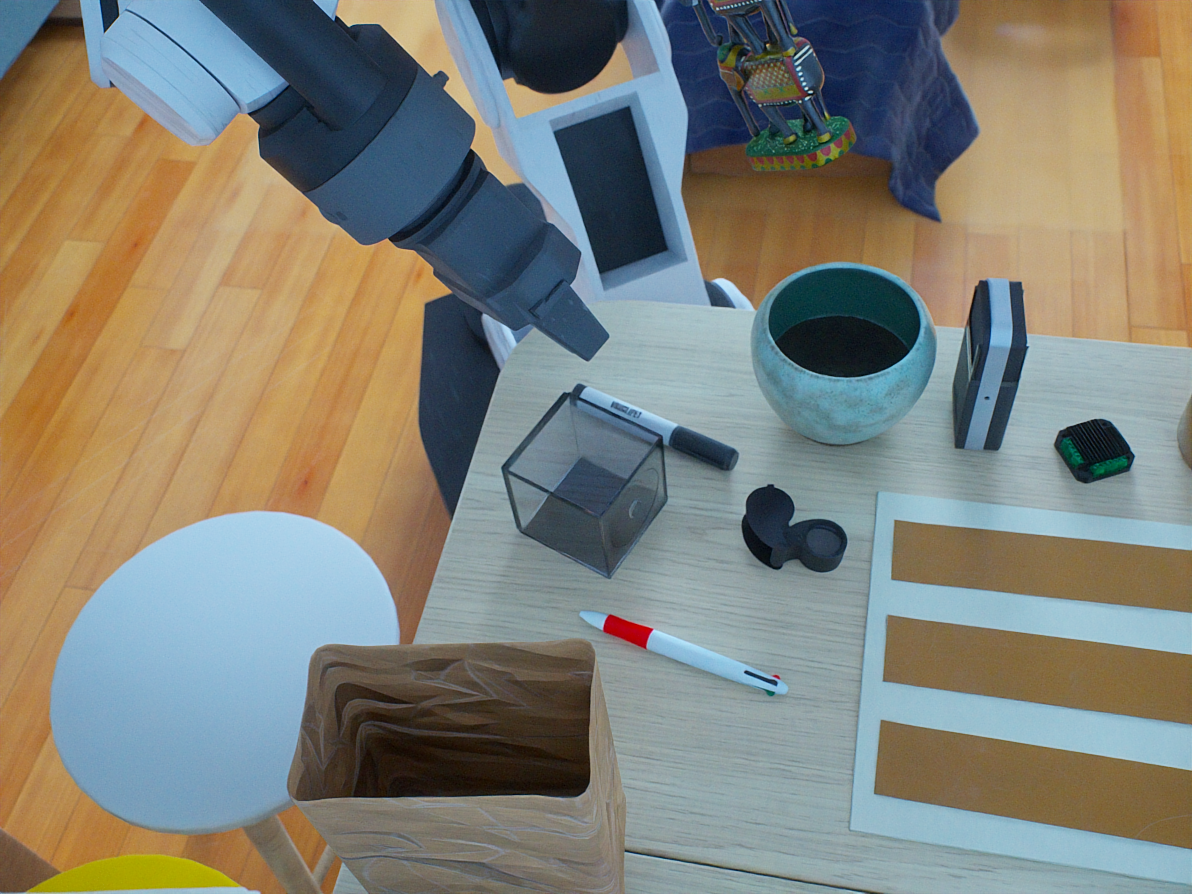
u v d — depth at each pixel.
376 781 0.700
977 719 0.753
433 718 0.663
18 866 1.259
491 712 0.655
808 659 0.790
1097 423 0.866
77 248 2.183
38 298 2.117
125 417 1.940
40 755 1.609
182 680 1.145
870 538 0.840
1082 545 0.818
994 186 2.072
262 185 2.239
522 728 0.671
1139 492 0.843
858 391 0.802
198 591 1.201
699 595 0.825
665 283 1.114
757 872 0.715
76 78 2.483
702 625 0.811
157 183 2.269
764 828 0.727
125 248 2.172
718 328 0.966
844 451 0.885
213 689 1.137
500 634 0.820
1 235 2.222
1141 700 0.751
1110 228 1.993
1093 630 0.782
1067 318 1.890
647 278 1.108
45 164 2.330
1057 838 0.706
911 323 0.872
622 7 1.088
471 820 0.570
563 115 1.062
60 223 2.227
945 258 1.986
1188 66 2.208
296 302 2.056
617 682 0.792
